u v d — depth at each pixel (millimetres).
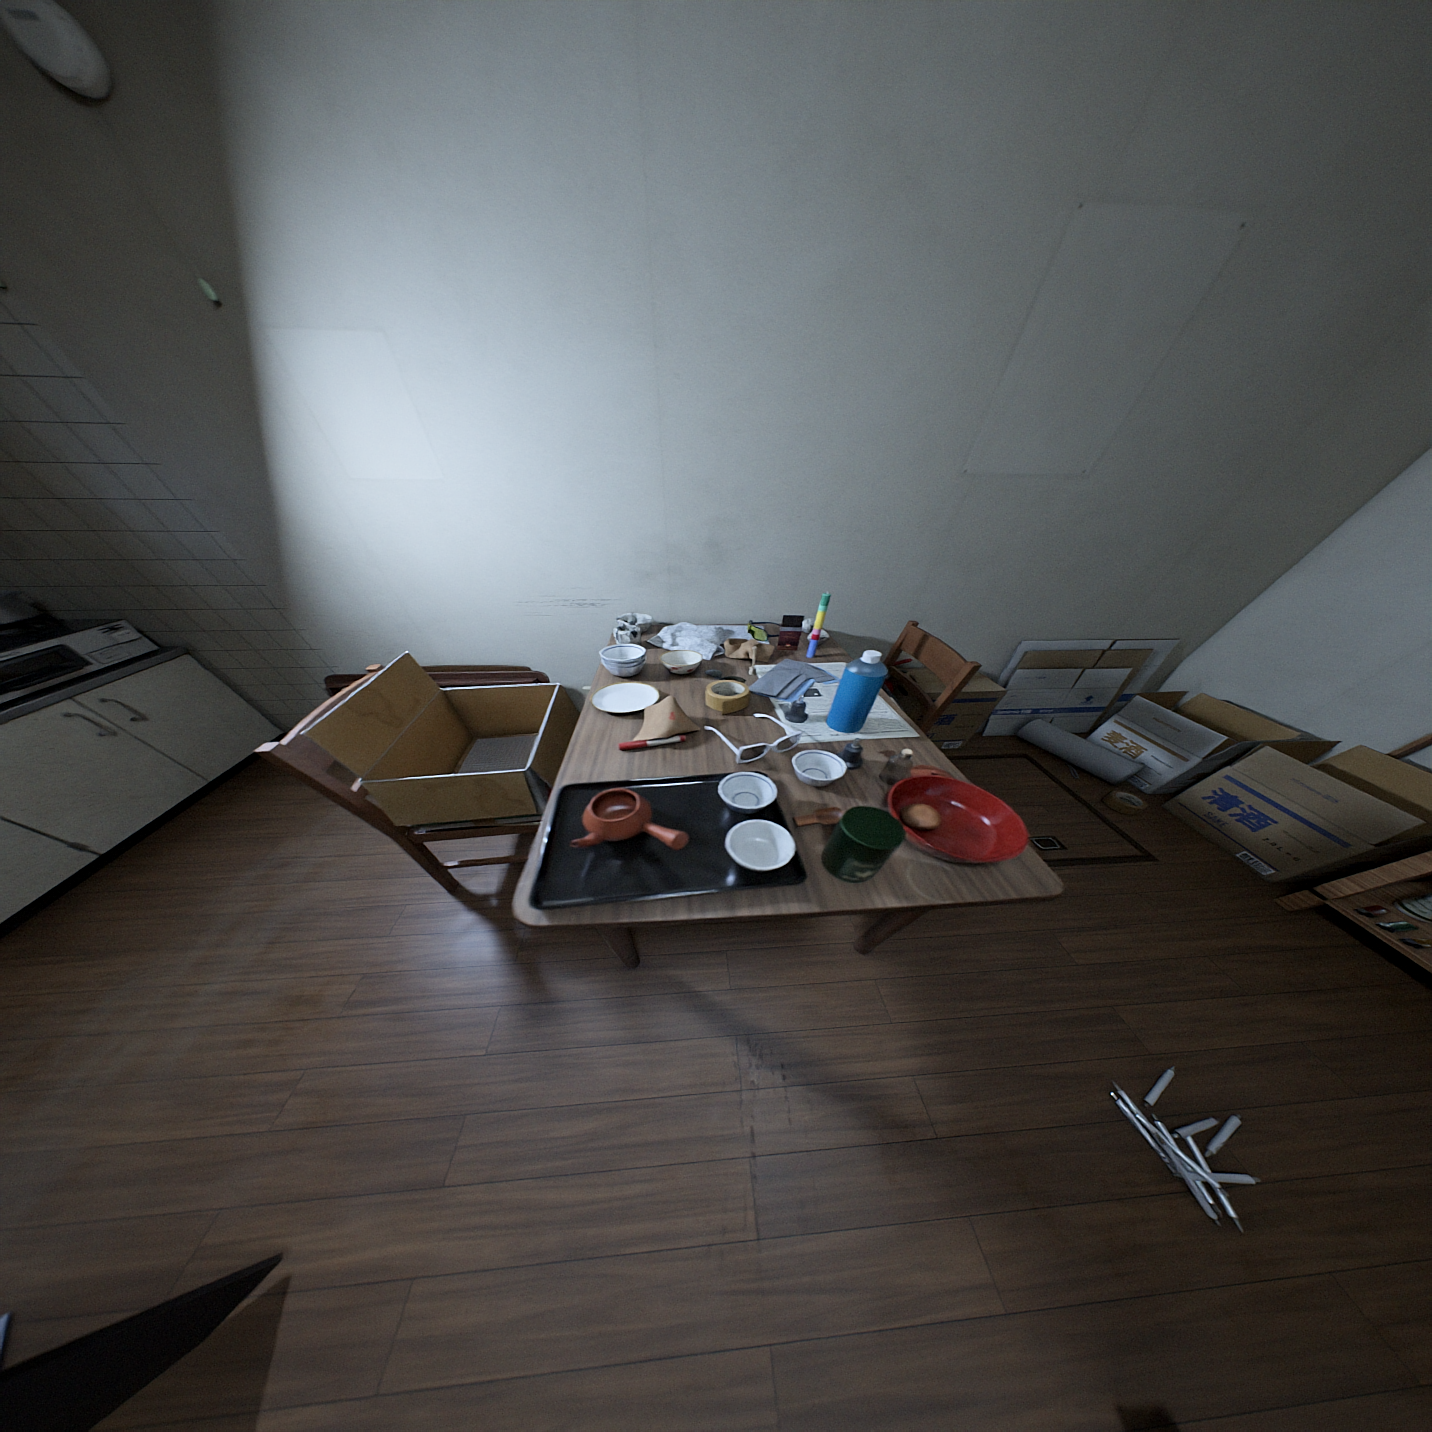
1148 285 892
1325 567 1387
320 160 709
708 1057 851
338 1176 702
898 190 773
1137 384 1025
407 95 668
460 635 1455
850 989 967
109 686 1217
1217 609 1585
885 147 735
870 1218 670
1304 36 679
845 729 844
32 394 909
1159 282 889
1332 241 859
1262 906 1168
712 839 602
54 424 950
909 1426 524
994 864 576
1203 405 1068
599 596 1374
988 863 578
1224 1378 555
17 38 594
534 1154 728
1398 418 1121
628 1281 615
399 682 902
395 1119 764
